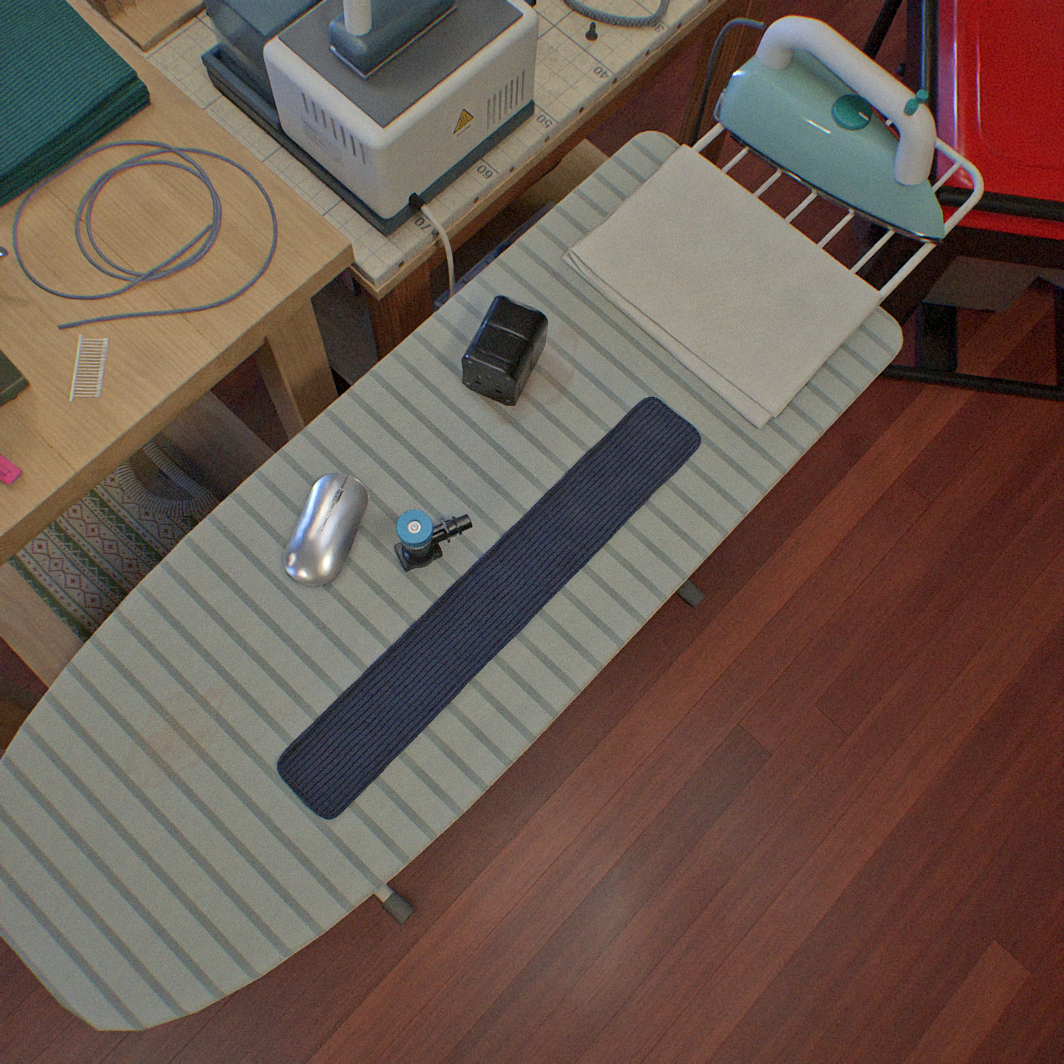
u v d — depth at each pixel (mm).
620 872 1784
